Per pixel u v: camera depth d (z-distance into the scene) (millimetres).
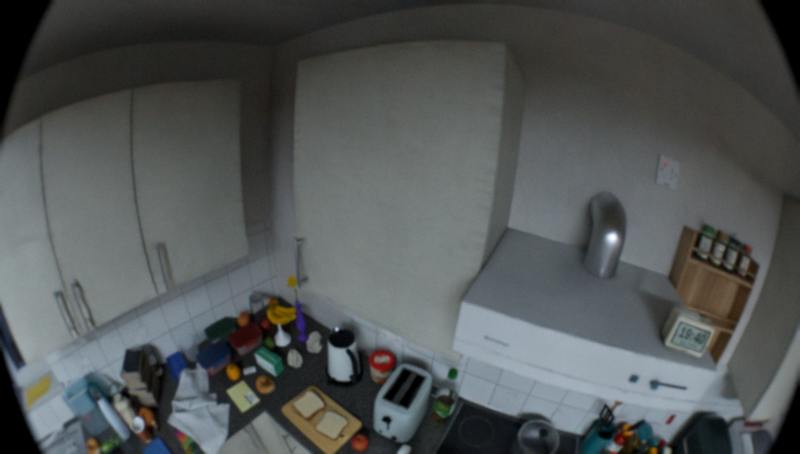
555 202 746
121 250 543
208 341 1179
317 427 877
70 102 302
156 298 900
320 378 1145
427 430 948
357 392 1103
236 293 1366
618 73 527
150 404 669
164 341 942
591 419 805
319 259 835
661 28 343
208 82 712
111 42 361
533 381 916
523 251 677
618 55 507
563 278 553
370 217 688
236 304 1374
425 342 706
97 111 351
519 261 621
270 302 1514
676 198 517
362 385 1144
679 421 539
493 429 935
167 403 740
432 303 661
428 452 851
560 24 571
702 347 250
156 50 618
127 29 364
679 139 467
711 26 166
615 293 493
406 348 1202
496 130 482
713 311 460
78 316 359
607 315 420
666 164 510
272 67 1207
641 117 528
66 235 317
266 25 841
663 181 528
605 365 350
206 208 854
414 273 664
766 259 262
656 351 307
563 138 683
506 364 452
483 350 470
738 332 370
